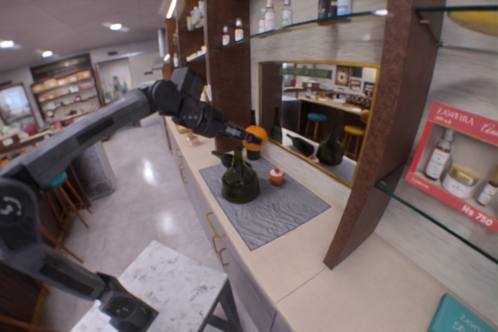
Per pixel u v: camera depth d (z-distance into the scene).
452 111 0.201
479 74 0.208
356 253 0.504
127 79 6.749
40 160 0.140
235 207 0.717
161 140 3.874
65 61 3.033
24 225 0.120
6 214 0.103
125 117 0.237
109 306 0.229
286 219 0.654
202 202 1.068
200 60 1.559
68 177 1.620
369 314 0.339
